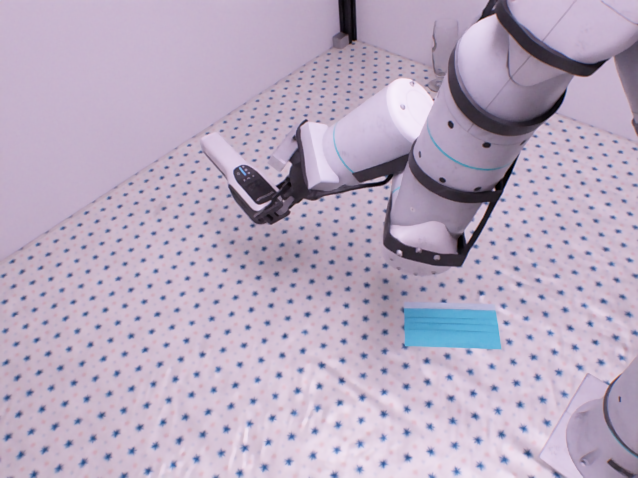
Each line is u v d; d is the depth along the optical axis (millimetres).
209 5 1241
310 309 1005
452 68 461
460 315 969
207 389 909
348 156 705
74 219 1215
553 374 884
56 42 1014
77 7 1013
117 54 1122
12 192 1089
